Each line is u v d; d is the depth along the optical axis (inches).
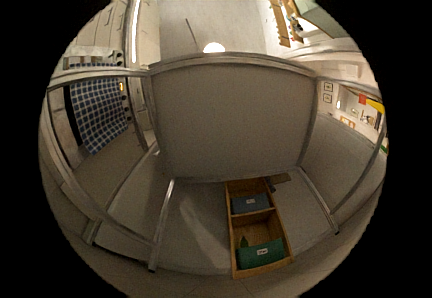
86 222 6.81
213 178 36.02
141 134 29.92
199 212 39.06
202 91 23.69
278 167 36.13
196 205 42.20
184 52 69.85
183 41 63.87
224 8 43.44
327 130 29.41
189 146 31.09
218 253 23.38
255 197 31.94
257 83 22.44
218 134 29.32
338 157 22.90
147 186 29.26
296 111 25.42
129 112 24.49
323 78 15.88
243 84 22.76
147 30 30.79
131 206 19.76
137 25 22.27
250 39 62.32
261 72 20.94
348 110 77.50
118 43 12.84
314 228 20.60
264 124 27.82
